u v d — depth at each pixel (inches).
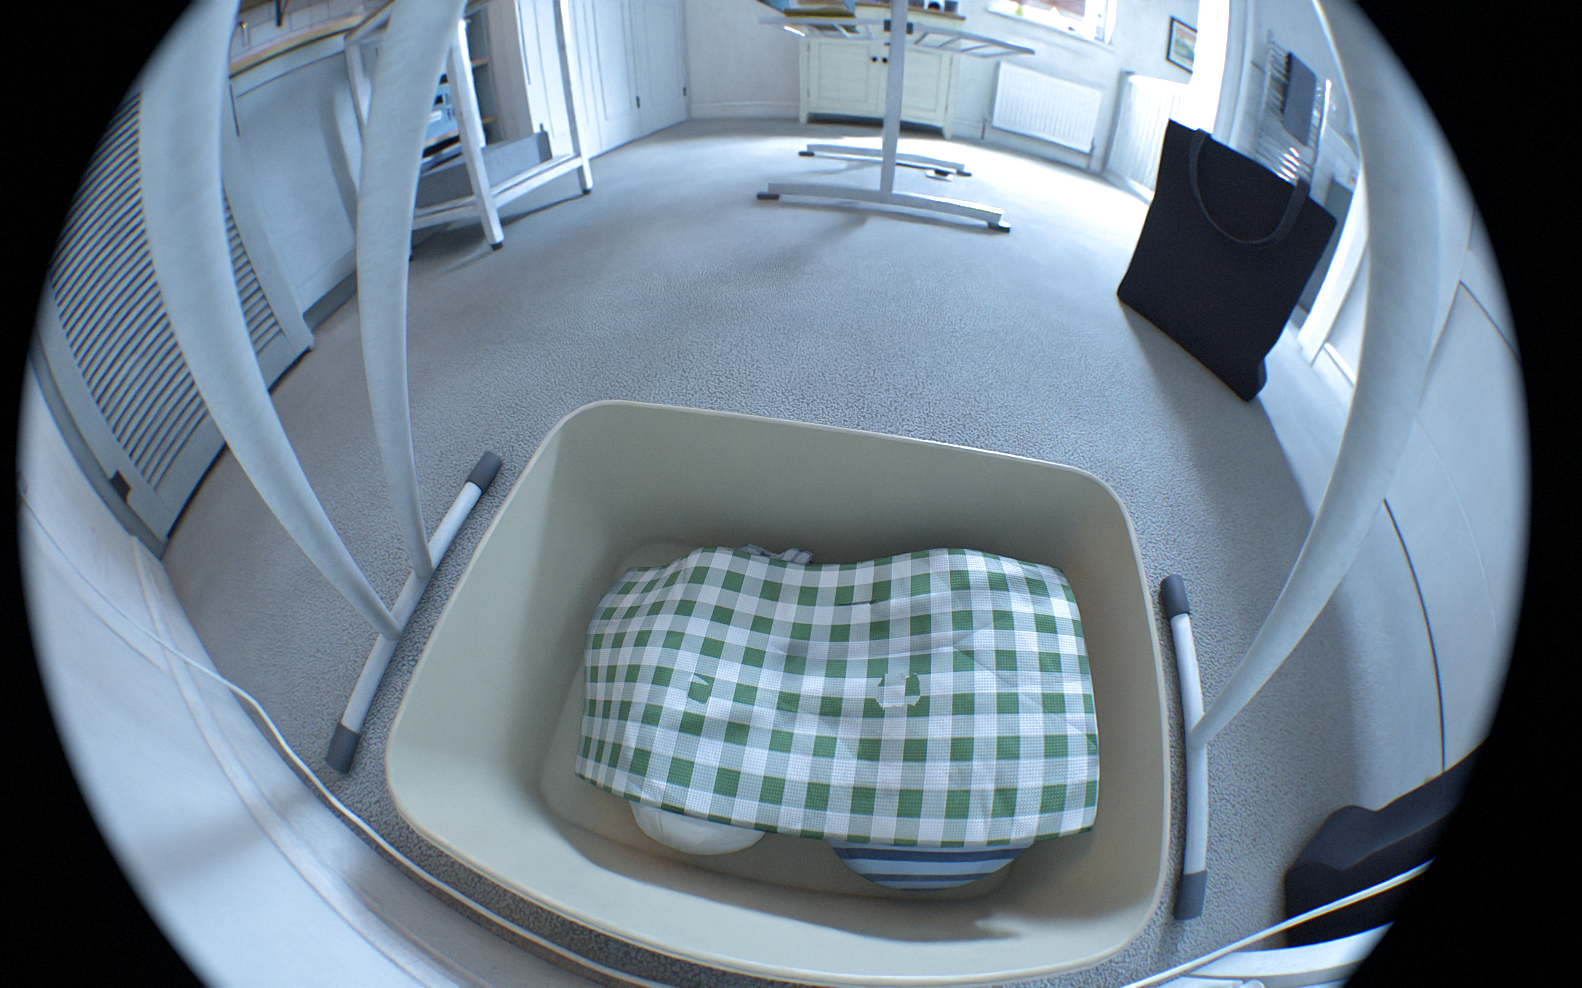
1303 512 16.48
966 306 27.94
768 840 10.26
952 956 5.05
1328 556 2.70
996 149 81.68
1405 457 13.15
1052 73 69.17
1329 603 12.41
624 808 10.70
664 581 12.49
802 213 39.44
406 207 3.88
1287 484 17.97
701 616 10.90
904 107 78.16
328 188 27.89
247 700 10.32
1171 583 13.82
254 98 11.78
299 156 21.95
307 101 18.81
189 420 16.75
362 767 10.22
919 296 28.54
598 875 7.05
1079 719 7.61
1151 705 7.11
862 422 20.63
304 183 24.38
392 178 3.33
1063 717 7.65
